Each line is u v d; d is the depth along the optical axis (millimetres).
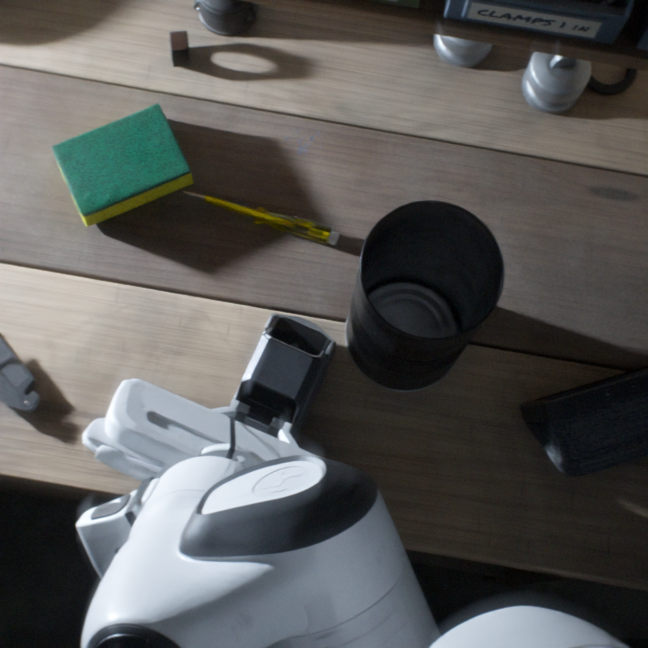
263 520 643
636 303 1058
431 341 845
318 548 634
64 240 1048
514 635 454
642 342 1050
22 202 1054
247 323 1038
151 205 1059
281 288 1047
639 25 889
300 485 660
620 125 1096
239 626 633
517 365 1040
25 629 1809
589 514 1014
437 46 1096
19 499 1852
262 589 634
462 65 1096
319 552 634
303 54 1098
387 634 656
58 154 1032
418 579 1852
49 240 1047
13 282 1037
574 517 1013
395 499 1010
